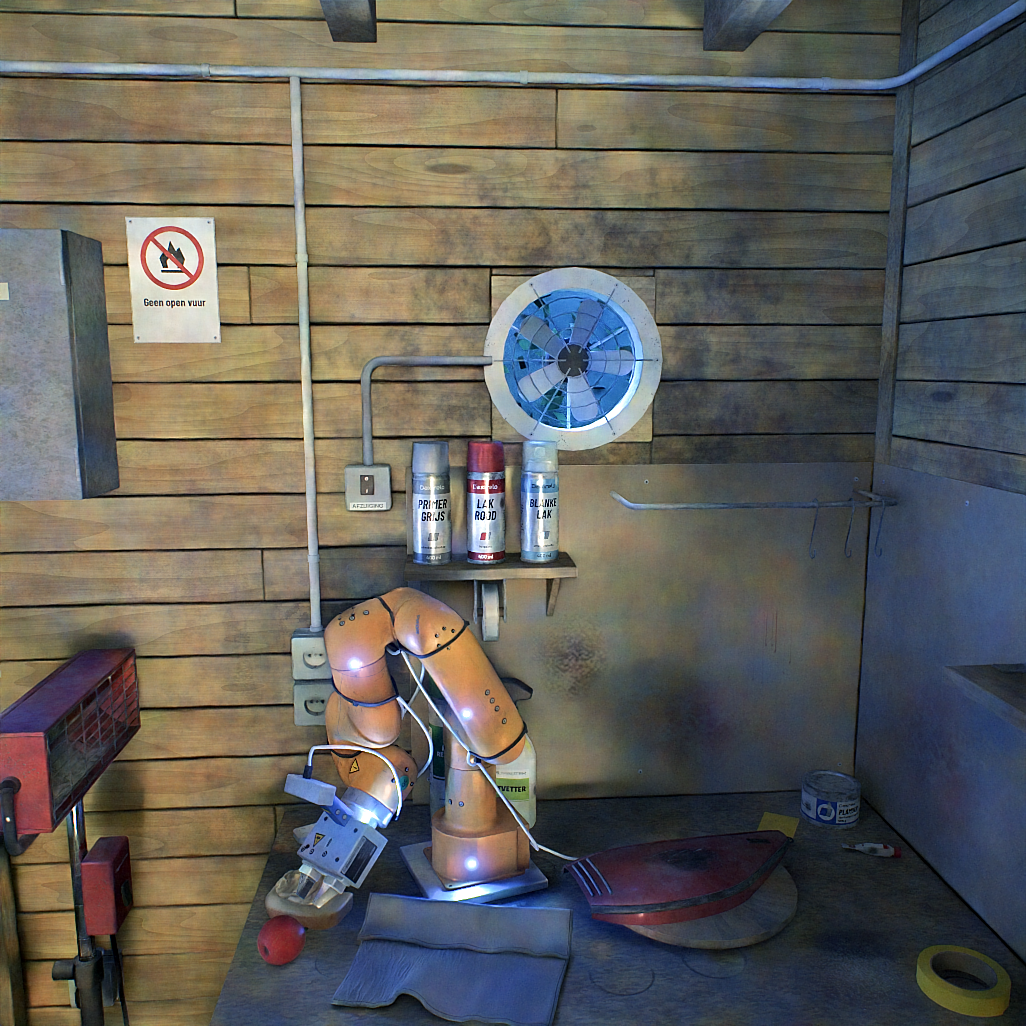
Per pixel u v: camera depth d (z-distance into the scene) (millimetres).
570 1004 1158
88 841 1658
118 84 1457
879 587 1632
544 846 1539
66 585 1581
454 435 1589
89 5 1435
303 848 1317
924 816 1489
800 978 1206
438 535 1508
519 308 1557
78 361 1389
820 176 1564
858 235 1585
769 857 1402
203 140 1480
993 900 1303
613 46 1505
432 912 1297
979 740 1332
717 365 1603
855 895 1394
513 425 1589
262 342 1538
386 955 1243
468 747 1345
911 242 1522
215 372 1540
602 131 1526
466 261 1542
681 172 1545
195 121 1474
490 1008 1134
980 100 1322
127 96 1461
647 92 1521
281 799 1673
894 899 1384
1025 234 1225
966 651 1362
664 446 1621
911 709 1526
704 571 1654
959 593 1378
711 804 1685
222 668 1625
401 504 1602
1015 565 1241
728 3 1376
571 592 1642
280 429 1564
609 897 1292
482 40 1489
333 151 1498
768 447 1635
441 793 1572
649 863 1355
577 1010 1147
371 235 1524
